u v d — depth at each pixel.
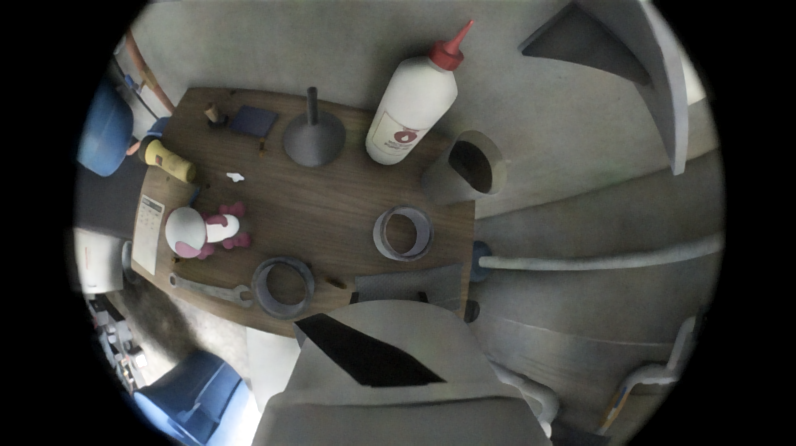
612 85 0.155
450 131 0.430
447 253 0.396
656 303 0.178
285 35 0.199
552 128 0.326
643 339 0.170
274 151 0.314
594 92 0.193
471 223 0.430
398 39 0.221
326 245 0.321
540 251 0.724
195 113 0.252
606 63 0.077
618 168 0.345
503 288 0.871
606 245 0.435
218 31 0.141
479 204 0.913
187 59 0.161
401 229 0.372
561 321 0.522
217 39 0.157
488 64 0.235
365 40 0.225
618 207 0.407
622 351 0.227
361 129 0.381
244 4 0.115
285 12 0.156
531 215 0.813
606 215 0.454
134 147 0.239
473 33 0.189
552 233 0.684
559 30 0.118
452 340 0.055
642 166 0.276
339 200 0.342
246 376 0.739
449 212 0.414
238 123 0.283
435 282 0.372
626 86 0.134
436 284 0.372
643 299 0.235
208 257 0.238
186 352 0.572
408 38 0.217
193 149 0.248
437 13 0.170
